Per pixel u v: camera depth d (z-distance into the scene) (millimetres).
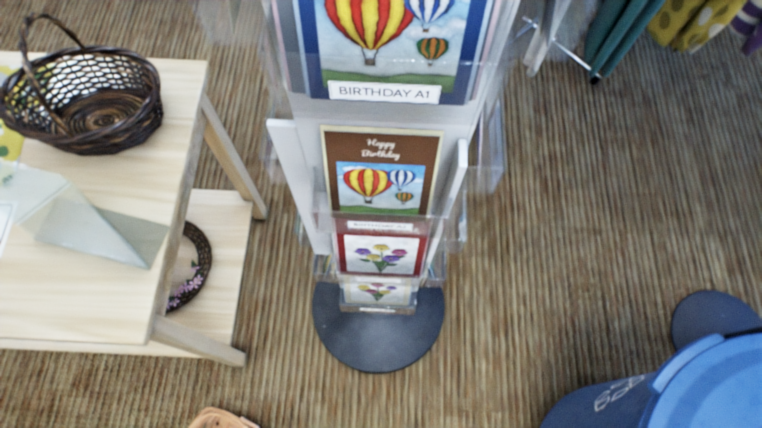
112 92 959
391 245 686
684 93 1885
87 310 800
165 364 1475
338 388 1456
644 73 1919
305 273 1590
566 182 1730
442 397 1450
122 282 819
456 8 274
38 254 835
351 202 530
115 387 1448
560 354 1502
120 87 961
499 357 1496
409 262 727
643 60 1943
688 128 1824
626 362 1496
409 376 1472
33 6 2007
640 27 1046
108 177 893
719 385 770
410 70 312
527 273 1600
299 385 1457
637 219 1679
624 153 1779
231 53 1928
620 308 1560
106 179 891
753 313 1549
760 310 1564
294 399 1442
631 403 946
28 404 1427
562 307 1558
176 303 1339
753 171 1757
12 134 923
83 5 2013
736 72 1927
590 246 1639
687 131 1819
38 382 1451
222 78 1882
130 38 1950
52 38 1945
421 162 471
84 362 1474
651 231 1663
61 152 912
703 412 754
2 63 988
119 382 1454
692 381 796
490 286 1582
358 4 275
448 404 1443
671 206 1700
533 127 1816
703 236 1658
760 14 1230
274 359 1485
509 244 1638
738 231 1667
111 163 904
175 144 921
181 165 905
